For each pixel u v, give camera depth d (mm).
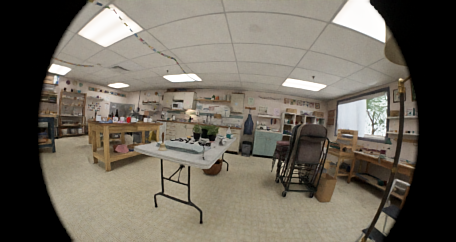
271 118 4188
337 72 1740
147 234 714
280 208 1297
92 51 1400
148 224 822
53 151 1267
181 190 1531
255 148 3786
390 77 1120
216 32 1392
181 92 4403
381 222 662
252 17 1058
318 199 1398
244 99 4326
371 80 1494
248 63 2253
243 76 2989
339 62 1432
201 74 3085
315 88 2855
